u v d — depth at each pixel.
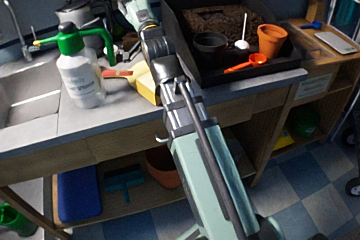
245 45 0.752
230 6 0.955
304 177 1.393
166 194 1.171
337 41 1.025
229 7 0.951
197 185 0.387
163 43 0.510
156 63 0.494
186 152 0.408
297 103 1.035
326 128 1.476
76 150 0.678
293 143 1.455
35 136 0.584
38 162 0.658
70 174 1.233
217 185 0.388
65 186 1.178
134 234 1.204
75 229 1.214
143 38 0.539
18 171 0.654
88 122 0.614
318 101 1.501
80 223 1.056
